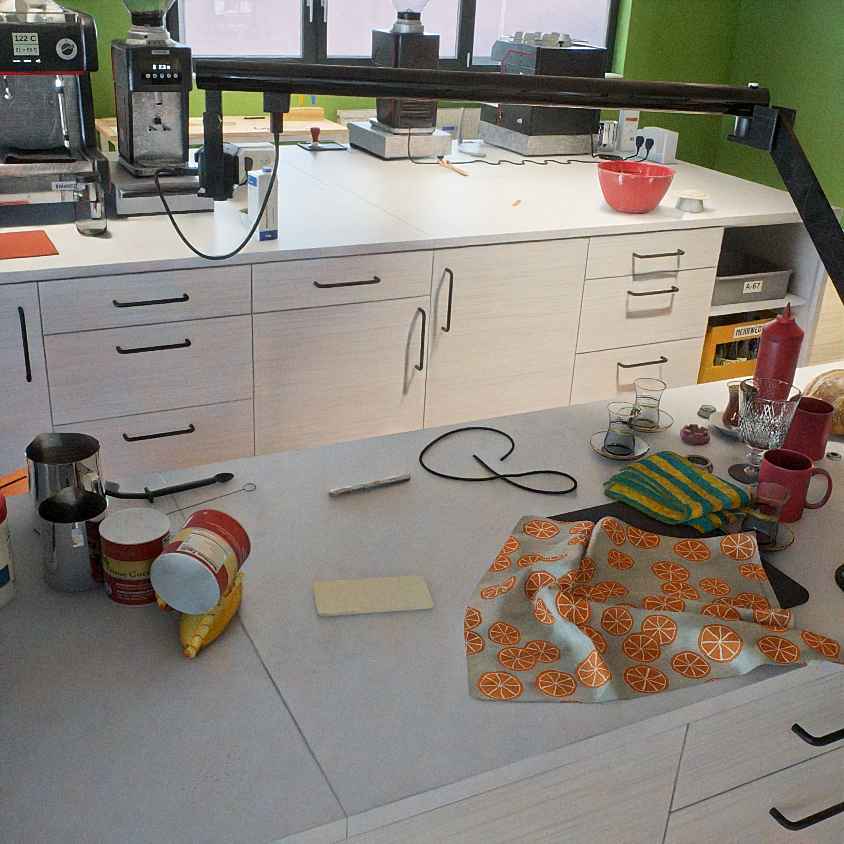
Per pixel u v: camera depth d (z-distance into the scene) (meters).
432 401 3.490
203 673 1.260
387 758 1.143
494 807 1.173
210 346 3.051
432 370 3.439
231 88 1.548
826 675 1.364
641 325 3.770
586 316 3.639
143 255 2.905
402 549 1.546
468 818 1.160
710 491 1.691
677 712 1.246
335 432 3.367
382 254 3.182
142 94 3.345
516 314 3.500
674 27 7.797
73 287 2.803
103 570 1.387
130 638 1.315
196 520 1.311
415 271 3.258
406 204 3.654
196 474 1.729
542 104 1.578
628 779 1.267
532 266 3.450
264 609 1.388
